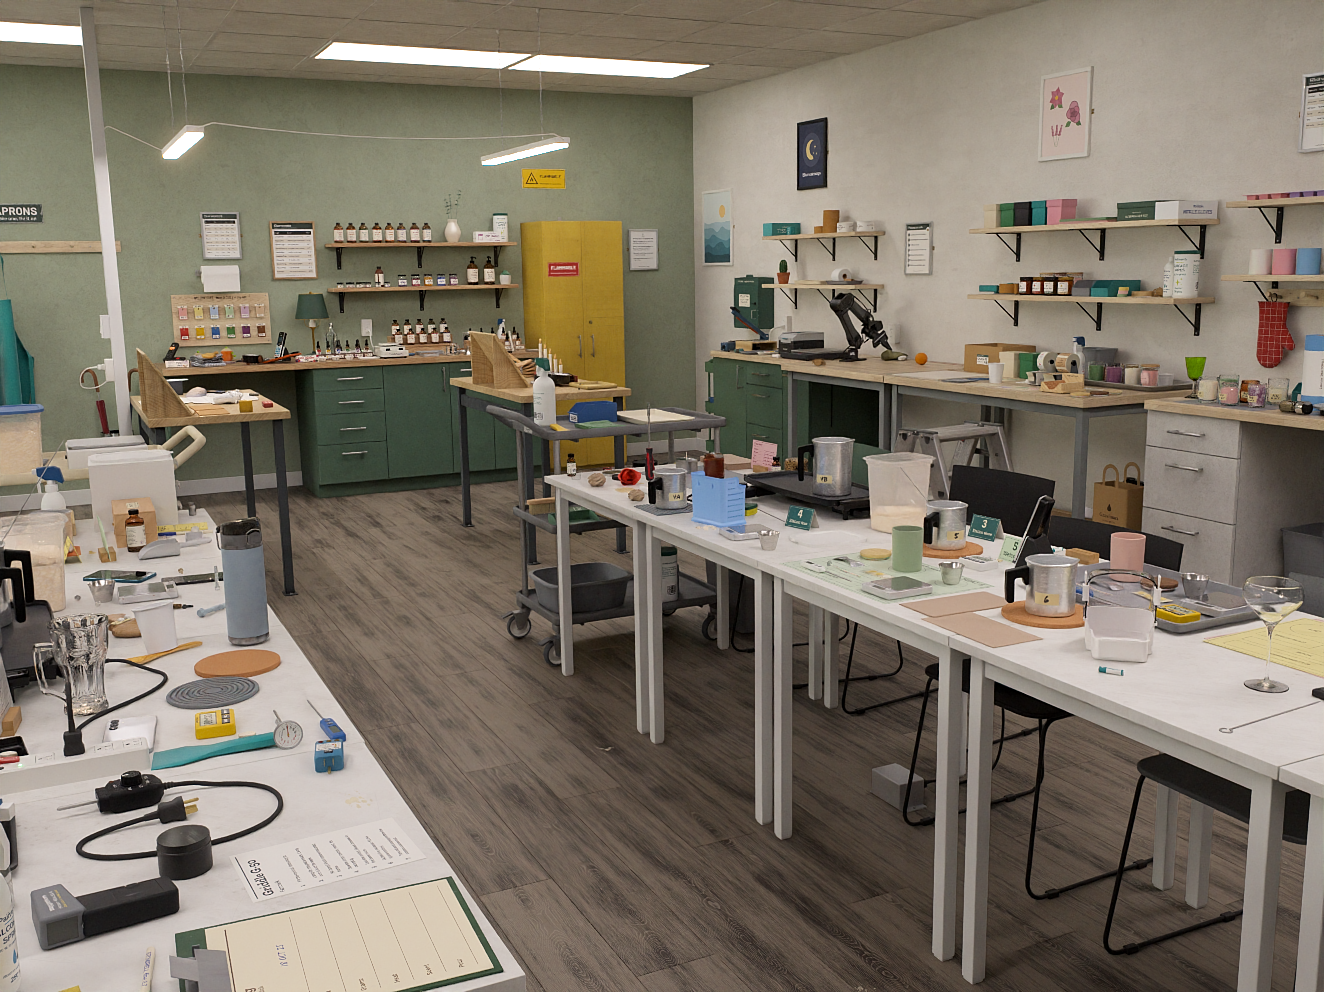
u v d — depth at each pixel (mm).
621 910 2914
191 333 8288
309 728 2055
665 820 3382
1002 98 6610
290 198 8451
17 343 7837
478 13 6350
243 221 8341
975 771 2513
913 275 7421
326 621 5354
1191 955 2687
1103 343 6140
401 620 5351
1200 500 4972
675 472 3883
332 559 6501
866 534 3444
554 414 4864
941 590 2843
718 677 4545
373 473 8308
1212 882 2999
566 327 9007
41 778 1831
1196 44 5495
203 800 1781
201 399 6178
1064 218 6079
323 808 1748
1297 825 2286
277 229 8436
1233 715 2044
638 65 8006
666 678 4543
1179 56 5581
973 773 2519
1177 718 2035
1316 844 1826
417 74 8309
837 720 4099
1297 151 5087
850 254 7975
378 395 8243
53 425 8021
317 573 6206
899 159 7437
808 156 8277
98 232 7966
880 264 7701
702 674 4581
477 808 3477
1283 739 1939
